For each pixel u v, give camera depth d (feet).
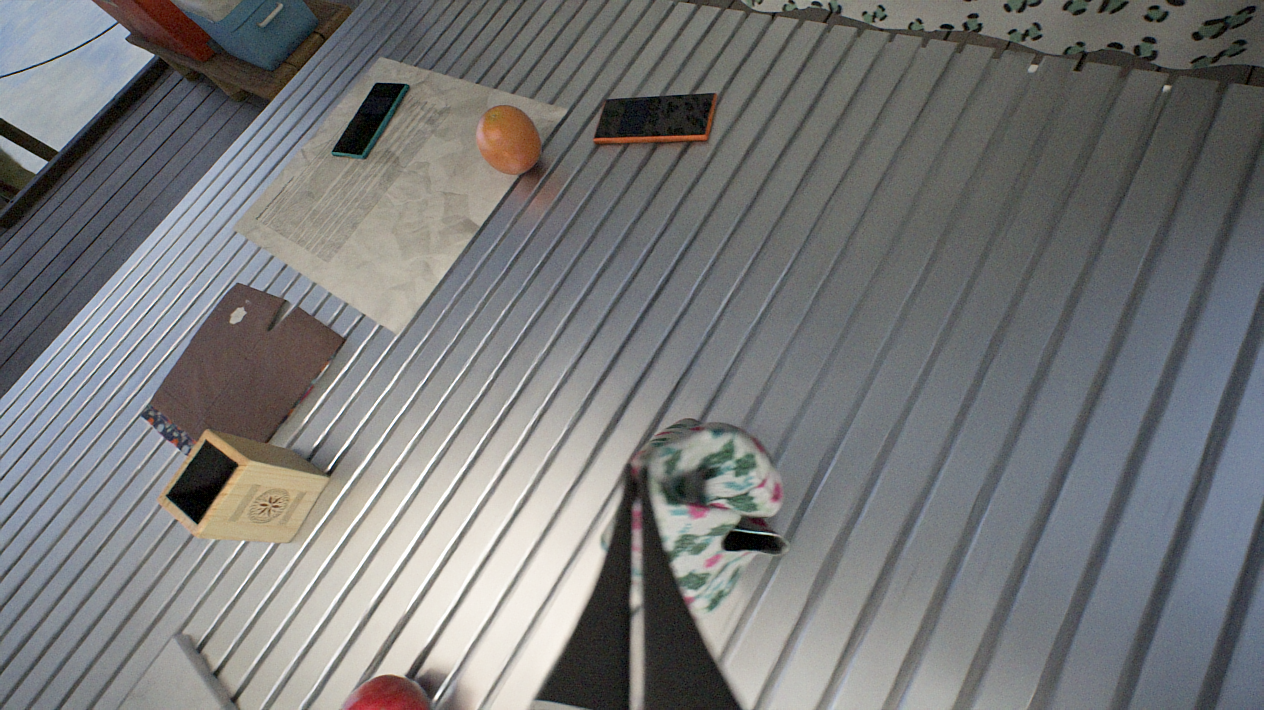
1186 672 1.093
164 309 2.526
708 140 2.006
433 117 2.532
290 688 1.613
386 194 2.404
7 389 7.463
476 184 2.264
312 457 1.967
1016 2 1.705
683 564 0.884
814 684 1.258
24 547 2.163
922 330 1.511
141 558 1.971
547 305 1.960
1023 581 1.229
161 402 2.244
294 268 2.378
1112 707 1.131
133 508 2.099
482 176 2.274
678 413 1.615
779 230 1.768
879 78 1.899
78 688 1.823
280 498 1.721
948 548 1.290
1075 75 1.735
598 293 1.870
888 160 1.758
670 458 0.752
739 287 1.770
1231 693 1.064
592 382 1.738
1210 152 1.485
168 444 2.165
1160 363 1.320
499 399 1.811
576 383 1.753
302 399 2.051
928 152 1.729
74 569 2.040
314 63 3.042
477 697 1.455
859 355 1.533
